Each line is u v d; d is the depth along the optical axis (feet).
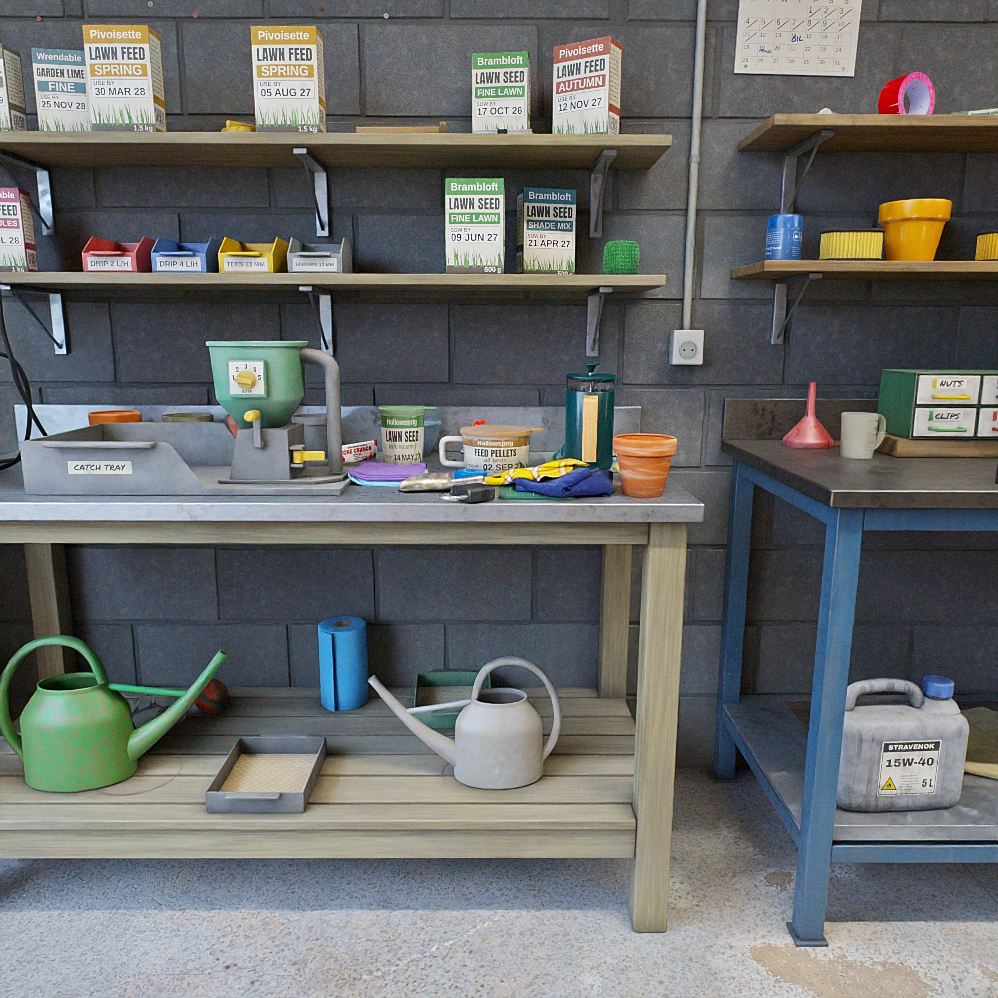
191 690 5.513
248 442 5.013
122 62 5.387
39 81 5.585
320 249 6.160
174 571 6.875
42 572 6.577
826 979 4.887
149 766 5.715
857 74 6.124
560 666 7.069
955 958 5.056
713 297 6.449
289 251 5.665
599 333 6.498
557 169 6.248
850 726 5.212
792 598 6.956
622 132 6.198
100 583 6.891
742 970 4.954
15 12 6.004
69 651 6.832
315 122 5.471
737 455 6.206
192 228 6.318
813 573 6.911
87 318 6.452
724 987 4.825
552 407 6.535
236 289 6.316
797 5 6.013
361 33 6.063
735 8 6.031
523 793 5.397
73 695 5.340
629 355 6.534
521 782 5.452
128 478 4.751
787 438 6.248
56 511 4.588
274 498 4.711
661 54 6.089
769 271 5.638
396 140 5.430
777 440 6.597
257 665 7.048
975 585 6.942
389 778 5.573
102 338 6.484
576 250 6.370
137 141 5.421
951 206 6.321
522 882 5.742
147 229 6.316
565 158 5.845
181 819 5.094
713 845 6.166
